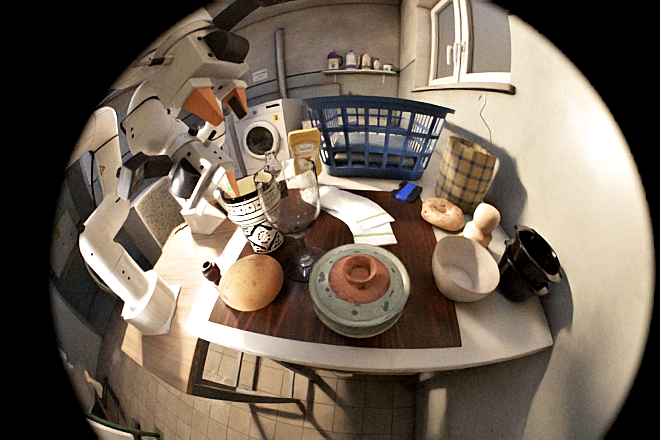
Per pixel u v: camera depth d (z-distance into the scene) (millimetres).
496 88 199
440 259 255
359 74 1313
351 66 1161
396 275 191
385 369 183
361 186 427
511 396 231
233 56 59
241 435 631
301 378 887
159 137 102
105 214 98
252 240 252
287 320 216
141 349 206
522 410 182
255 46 824
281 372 901
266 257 217
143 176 101
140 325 203
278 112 1273
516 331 193
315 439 674
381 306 169
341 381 883
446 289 207
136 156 74
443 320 213
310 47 987
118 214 135
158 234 1004
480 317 213
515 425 179
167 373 194
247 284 186
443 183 358
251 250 292
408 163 507
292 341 200
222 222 464
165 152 128
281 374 894
